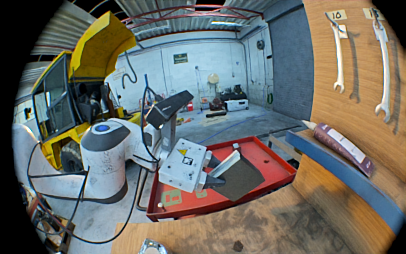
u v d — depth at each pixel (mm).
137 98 5309
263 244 215
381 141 79
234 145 791
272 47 3508
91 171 127
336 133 151
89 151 118
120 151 171
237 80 6349
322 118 228
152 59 4735
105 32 907
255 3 2432
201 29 4623
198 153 279
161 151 235
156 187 540
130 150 210
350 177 94
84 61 923
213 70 5808
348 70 123
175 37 4553
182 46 4870
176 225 289
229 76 6148
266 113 4379
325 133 168
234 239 243
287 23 2344
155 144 221
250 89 6151
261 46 3952
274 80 4071
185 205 447
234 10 3023
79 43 560
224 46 5364
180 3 2230
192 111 5946
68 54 541
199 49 5152
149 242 196
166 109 147
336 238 141
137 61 4525
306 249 160
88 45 794
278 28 2801
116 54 1626
